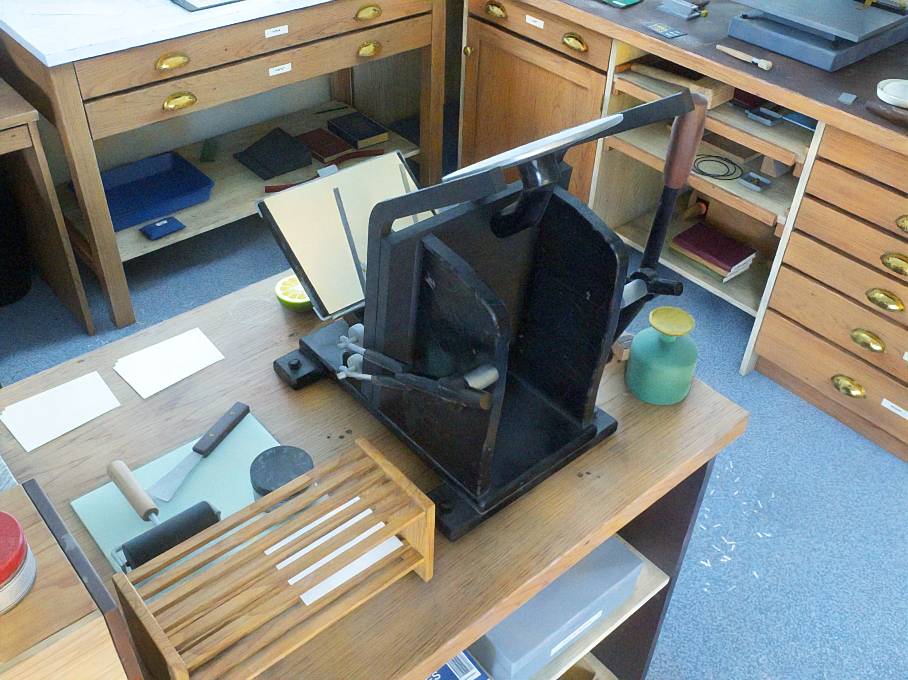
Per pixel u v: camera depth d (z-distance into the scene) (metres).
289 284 1.383
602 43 2.554
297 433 1.184
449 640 0.953
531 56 2.794
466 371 0.959
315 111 3.491
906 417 2.278
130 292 2.858
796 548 2.156
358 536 1.000
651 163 2.571
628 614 1.443
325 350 1.257
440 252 0.915
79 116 2.294
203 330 1.345
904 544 2.177
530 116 2.918
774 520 2.221
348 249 1.191
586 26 2.520
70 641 0.661
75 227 2.794
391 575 0.961
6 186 2.746
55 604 0.676
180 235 2.771
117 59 2.285
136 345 1.312
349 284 1.174
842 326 2.317
